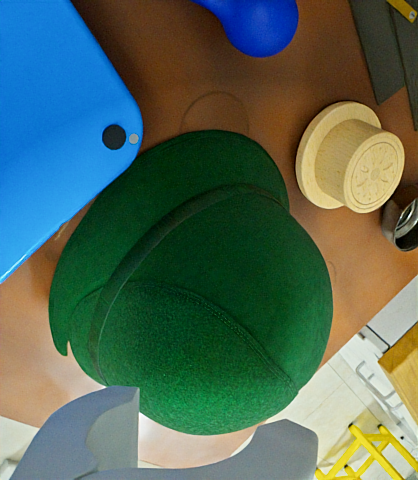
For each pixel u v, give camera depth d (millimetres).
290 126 383
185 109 329
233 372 320
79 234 350
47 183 251
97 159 256
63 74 213
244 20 264
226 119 351
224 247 313
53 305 374
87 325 362
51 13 188
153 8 264
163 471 144
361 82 382
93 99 230
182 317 309
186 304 308
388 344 853
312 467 165
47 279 373
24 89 208
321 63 351
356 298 616
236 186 348
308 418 2727
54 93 218
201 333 308
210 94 329
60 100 222
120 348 341
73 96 224
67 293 361
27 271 358
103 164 260
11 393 435
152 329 320
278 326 316
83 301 356
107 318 347
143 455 618
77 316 364
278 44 280
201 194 338
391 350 841
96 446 170
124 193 338
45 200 257
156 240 331
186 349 313
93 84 224
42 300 384
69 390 472
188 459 682
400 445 3251
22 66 200
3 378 418
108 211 342
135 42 276
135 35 272
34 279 367
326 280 349
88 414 168
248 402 339
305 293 324
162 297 315
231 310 308
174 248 325
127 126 251
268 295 309
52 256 361
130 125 251
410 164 487
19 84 205
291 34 278
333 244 520
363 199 408
